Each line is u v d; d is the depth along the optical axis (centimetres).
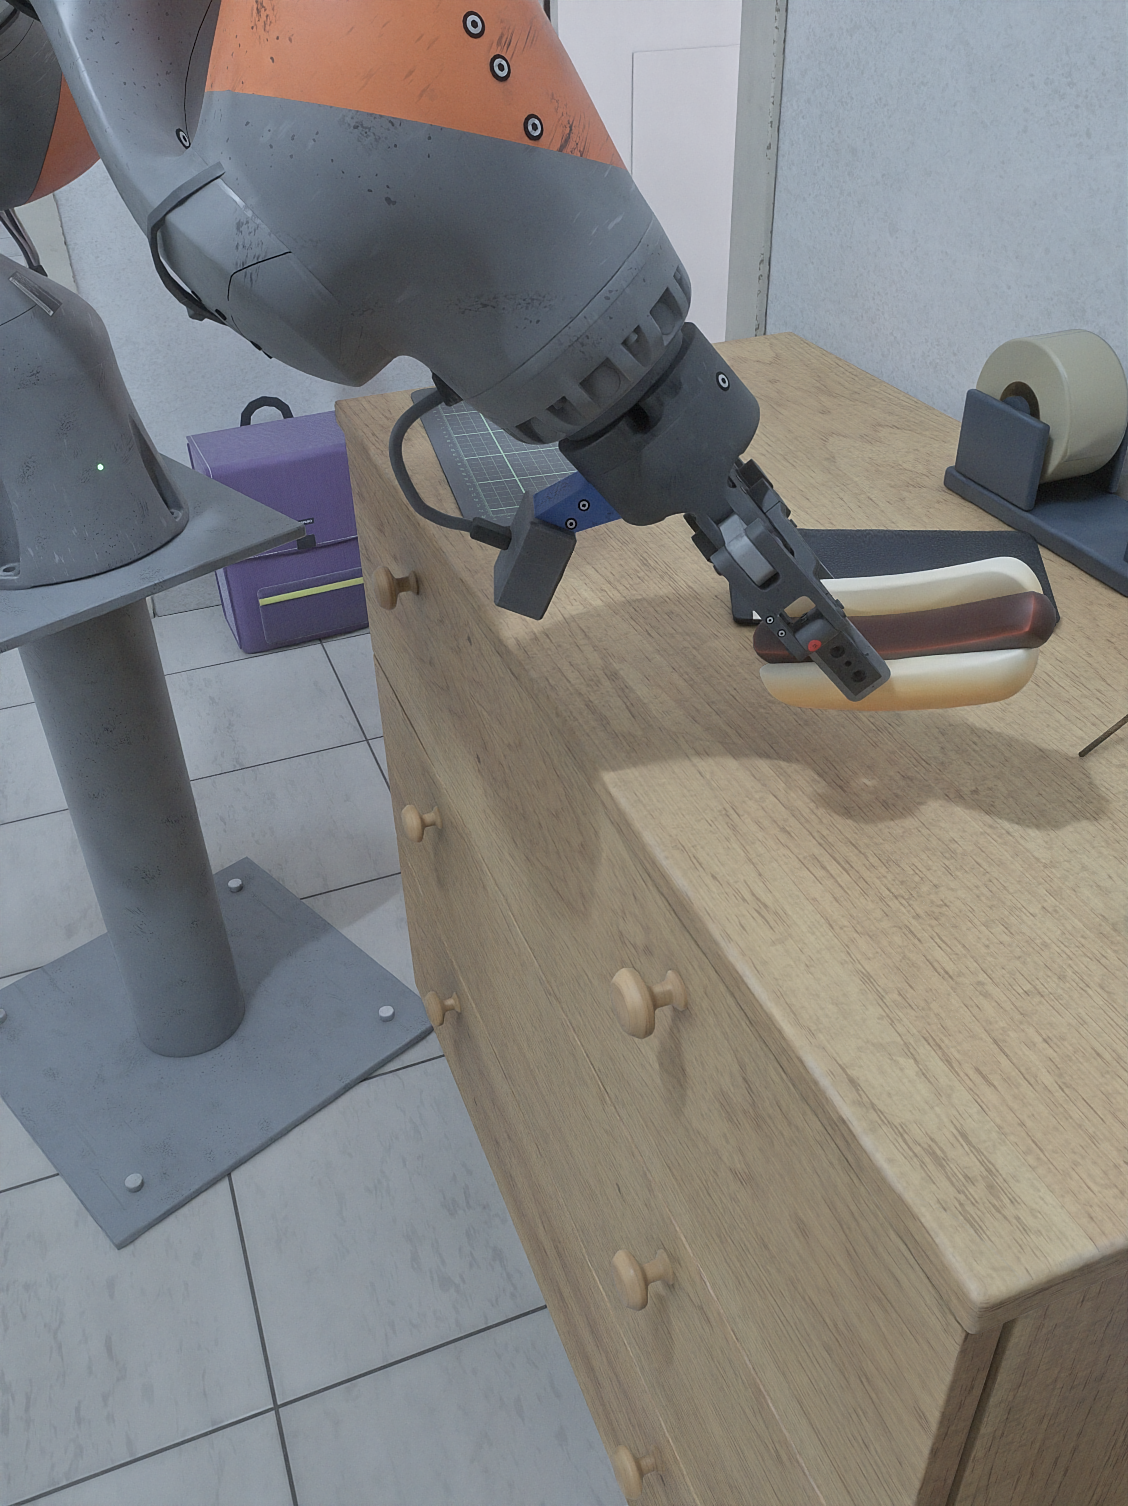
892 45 100.9
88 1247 129.9
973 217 96.6
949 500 88.4
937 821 58.9
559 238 44.3
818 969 51.3
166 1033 146.5
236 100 41.8
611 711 67.5
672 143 205.0
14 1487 110.5
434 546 85.6
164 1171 135.7
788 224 121.1
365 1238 129.8
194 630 236.9
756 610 50.0
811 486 91.1
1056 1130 44.5
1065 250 88.6
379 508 103.3
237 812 190.0
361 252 43.0
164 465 115.9
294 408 230.4
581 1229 93.7
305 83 40.5
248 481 209.9
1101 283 86.2
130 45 47.4
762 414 103.4
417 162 41.4
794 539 52.4
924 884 55.3
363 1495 109.1
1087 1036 47.9
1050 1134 44.3
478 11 41.1
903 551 77.7
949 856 56.8
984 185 94.7
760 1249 58.2
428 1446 112.4
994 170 93.4
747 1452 67.4
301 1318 122.8
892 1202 43.3
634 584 79.4
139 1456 112.4
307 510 216.8
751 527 48.7
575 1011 80.5
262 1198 134.1
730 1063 56.3
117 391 108.6
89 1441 113.6
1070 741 63.9
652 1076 68.0
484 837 94.2
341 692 217.3
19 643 100.7
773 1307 58.4
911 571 76.3
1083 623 73.7
